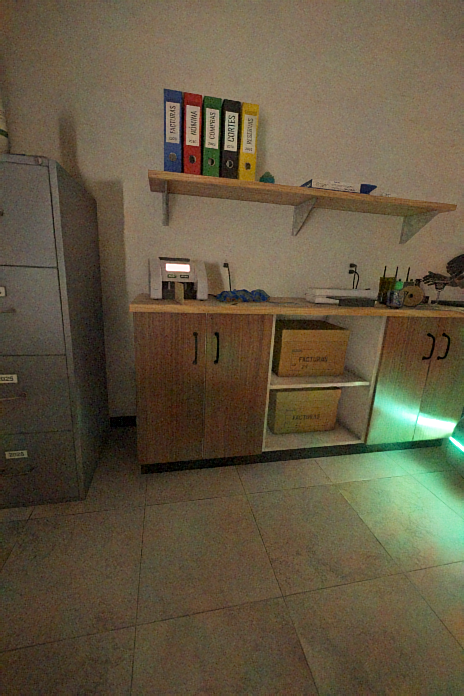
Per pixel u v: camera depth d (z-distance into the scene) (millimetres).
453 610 926
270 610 902
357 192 1571
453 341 1577
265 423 1488
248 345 1342
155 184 1452
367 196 1561
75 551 1057
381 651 816
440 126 1830
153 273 1355
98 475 1443
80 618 858
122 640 813
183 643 812
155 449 1378
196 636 829
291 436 1649
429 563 1075
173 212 1644
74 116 1445
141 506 1271
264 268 1829
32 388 1124
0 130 944
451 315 1507
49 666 754
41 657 770
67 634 820
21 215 978
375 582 999
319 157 1729
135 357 1250
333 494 1392
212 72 1516
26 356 1091
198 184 1416
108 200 1565
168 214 1637
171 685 730
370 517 1269
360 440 1644
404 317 1475
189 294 1410
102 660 770
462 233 2053
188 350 1290
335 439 1640
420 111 1782
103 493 1331
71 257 1118
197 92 1525
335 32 1584
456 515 1302
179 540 1119
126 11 1386
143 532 1147
